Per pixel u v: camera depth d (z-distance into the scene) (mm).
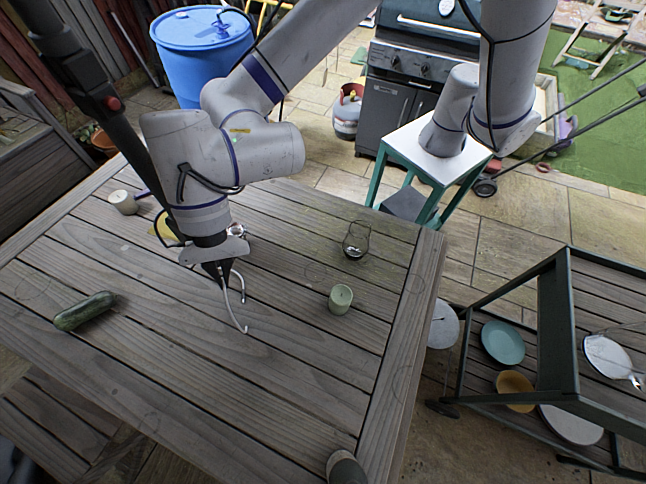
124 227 889
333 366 683
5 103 1732
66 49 317
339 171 2098
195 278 799
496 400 848
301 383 660
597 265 793
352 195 1970
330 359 691
